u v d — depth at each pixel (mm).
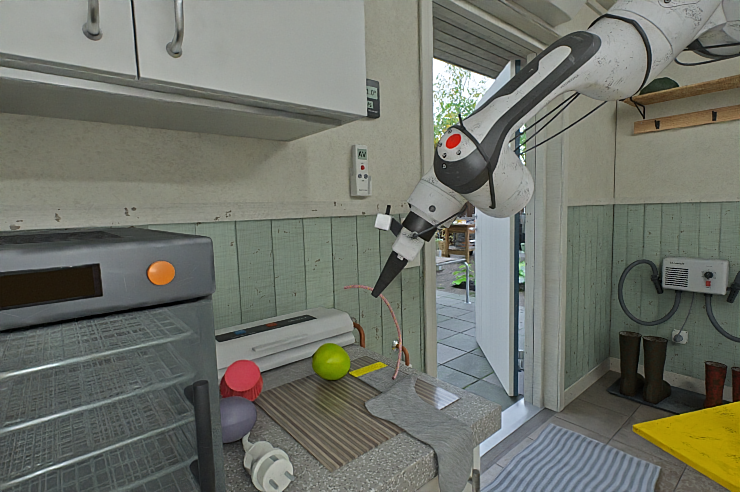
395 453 494
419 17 1307
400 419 564
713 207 2248
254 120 767
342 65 717
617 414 2167
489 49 2926
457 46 2854
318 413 591
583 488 1607
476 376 2700
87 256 281
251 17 601
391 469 464
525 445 1913
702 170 2273
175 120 748
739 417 656
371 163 1212
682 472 1695
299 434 538
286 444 520
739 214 2165
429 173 642
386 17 1220
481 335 3157
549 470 1721
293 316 910
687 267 2279
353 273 1185
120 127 776
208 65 563
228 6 577
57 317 272
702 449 575
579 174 2252
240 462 485
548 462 1774
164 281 311
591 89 496
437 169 529
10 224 670
